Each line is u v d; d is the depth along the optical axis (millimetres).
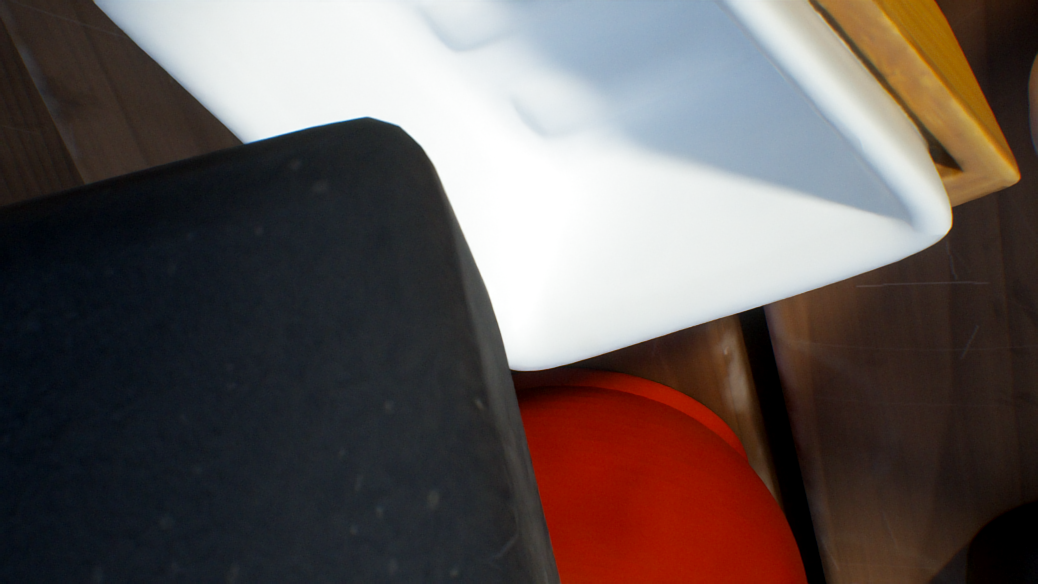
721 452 528
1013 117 469
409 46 437
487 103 448
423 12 433
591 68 438
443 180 445
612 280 451
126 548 98
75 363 101
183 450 99
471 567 97
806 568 616
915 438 546
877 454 552
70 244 102
